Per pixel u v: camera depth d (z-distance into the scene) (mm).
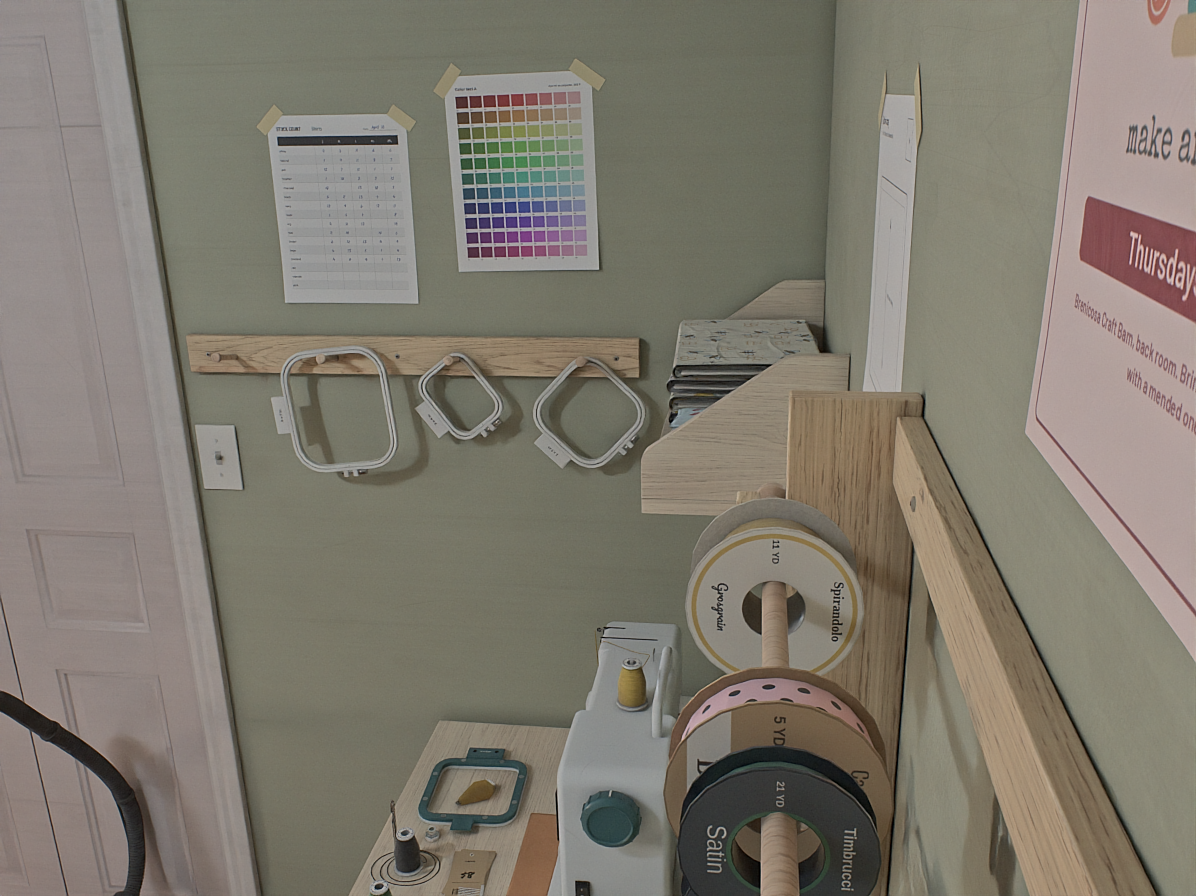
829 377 1067
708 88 1459
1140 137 258
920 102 627
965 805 451
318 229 1604
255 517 1780
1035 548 348
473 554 1742
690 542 1678
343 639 1831
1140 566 247
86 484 1845
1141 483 249
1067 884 256
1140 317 255
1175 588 226
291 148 1570
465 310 1611
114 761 2034
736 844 378
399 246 1594
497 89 1500
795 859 339
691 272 1543
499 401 1615
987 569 397
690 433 1107
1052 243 334
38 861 2142
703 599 536
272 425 1720
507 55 1484
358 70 1520
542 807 1597
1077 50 313
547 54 1476
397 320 1632
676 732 415
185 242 1642
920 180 620
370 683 1852
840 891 364
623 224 1535
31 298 1748
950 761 487
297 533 1778
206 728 1925
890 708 645
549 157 1520
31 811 2102
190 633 1864
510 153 1526
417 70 1508
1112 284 276
